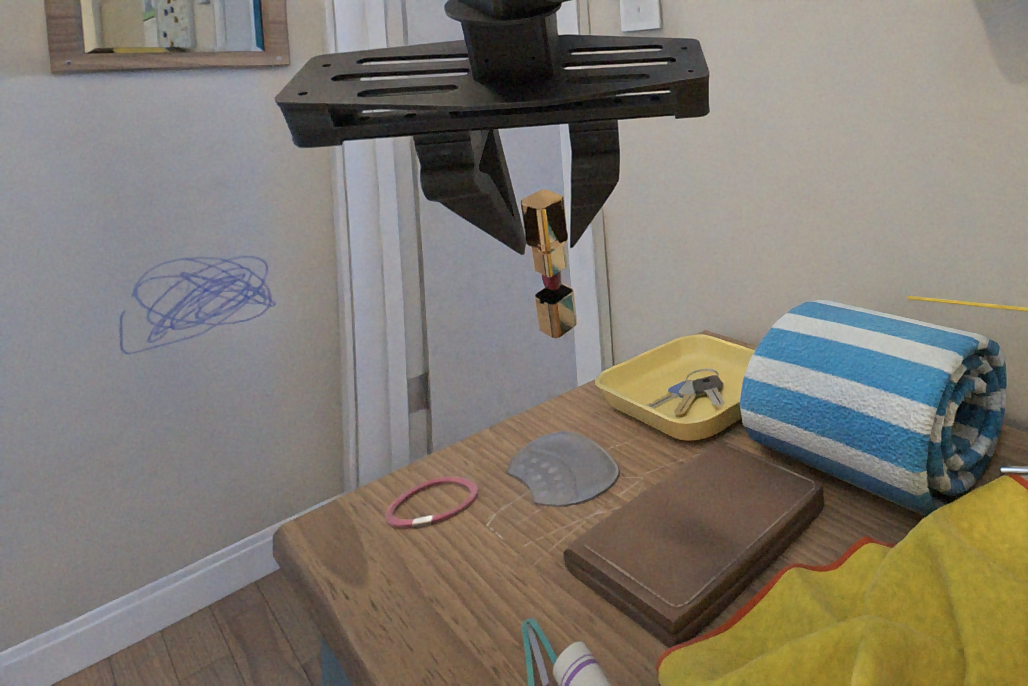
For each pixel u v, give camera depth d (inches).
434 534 15.43
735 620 12.52
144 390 46.97
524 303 60.61
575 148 10.91
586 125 10.77
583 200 11.65
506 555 14.61
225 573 49.42
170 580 47.56
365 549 15.15
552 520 15.59
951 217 20.16
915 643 10.84
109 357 45.84
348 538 15.54
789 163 24.16
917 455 14.19
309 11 54.75
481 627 12.87
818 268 23.50
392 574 14.35
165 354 47.73
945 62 20.09
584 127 10.78
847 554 13.73
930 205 20.60
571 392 21.62
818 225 23.42
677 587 12.68
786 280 24.48
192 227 48.92
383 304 55.89
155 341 47.37
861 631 10.73
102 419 45.58
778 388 16.72
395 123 9.82
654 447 18.26
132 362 46.59
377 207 55.93
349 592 13.98
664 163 28.64
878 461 14.70
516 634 12.65
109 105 46.27
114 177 46.27
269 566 51.18
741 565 13.18
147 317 47.14
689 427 17.93
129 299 46.56
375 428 55.12
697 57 11.56
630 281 30.54
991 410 17.10
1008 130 18.93
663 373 22.20
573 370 62.44
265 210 51.96
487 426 58.81
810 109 23.45
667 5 28.10
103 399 45.62
